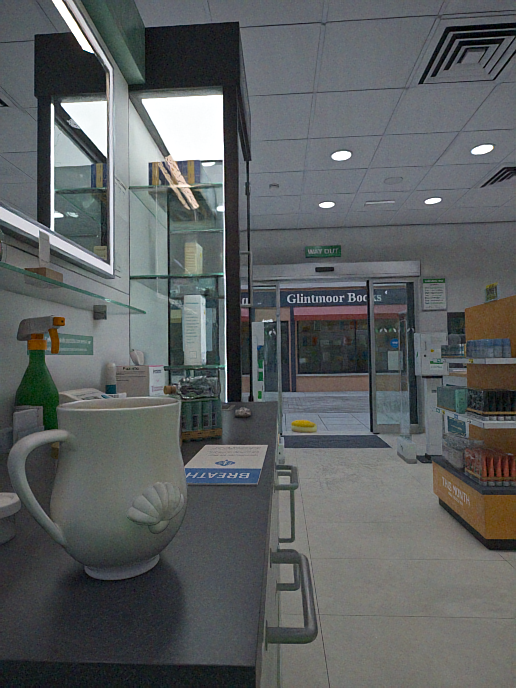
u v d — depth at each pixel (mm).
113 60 1329
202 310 1520
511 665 1458
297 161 4010
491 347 2366
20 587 266
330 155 3887
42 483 492
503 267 5902
